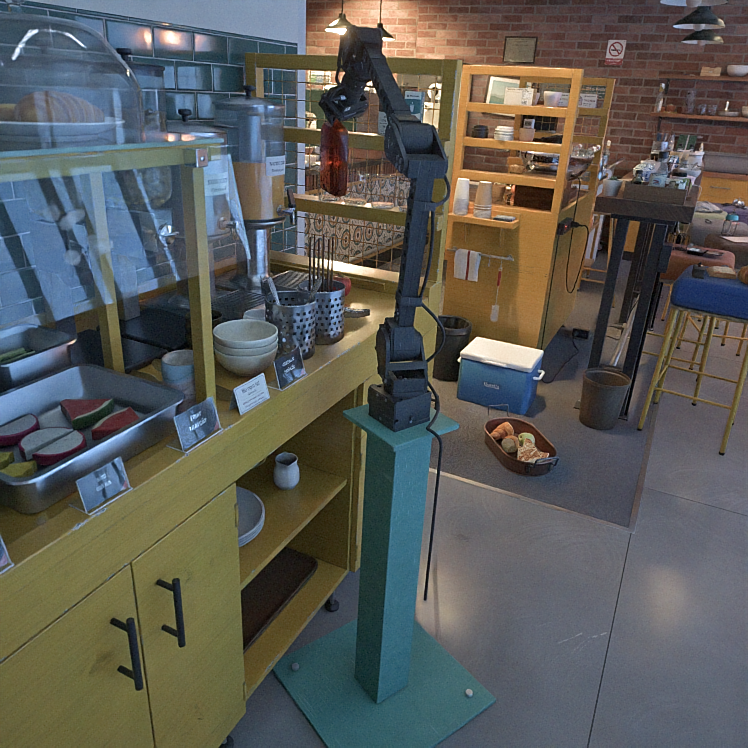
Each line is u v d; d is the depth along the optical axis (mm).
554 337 4148
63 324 1368
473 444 2821
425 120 6136
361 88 1490
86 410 1098
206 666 1200
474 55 6601
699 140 5972
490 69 3006
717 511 2447
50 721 869
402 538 1408
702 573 2116
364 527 1455
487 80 6600
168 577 1034
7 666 783
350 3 6986
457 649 1774
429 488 2490
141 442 1018
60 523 838
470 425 2982
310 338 1402
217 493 1108
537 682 1687
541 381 3490
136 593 972
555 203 3081
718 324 4461
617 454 2806
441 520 2307
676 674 1734
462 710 1584
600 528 2312
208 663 1204
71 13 1426
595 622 1892
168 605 1051
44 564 800
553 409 3182
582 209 3726
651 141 6150
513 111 3024
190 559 1078
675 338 3128
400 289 1234
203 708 1225
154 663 1052
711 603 1990
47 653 837
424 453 1351
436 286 1889
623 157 6171
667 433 3010
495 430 2850
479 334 3492
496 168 6889
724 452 2842
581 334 4144
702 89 5829
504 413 3114
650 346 4086
